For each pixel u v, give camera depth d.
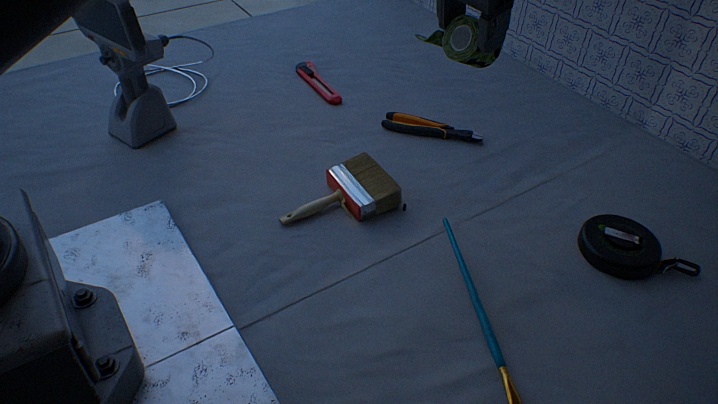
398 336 0.640
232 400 0.563
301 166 0.877
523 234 0.773
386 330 0.646
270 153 0.901
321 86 1.054
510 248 0.752
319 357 0.616
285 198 0.818
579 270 0.725
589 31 1.008
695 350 0.636
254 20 1.290
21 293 0.441
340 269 0.715
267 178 0.852
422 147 0.924
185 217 0.781
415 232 0.771
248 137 0.933
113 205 0.797
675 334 0.652
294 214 0.772
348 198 0.781
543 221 0.794
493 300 0.683
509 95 1.060
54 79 1.062
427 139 0.942
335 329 0.645
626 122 0.999
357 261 0.727
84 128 0.941
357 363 0.612
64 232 0.753
